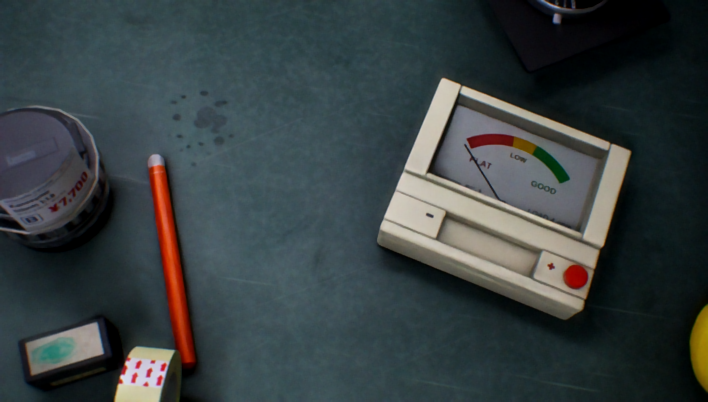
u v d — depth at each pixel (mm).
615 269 446
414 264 438
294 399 408
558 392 419
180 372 396
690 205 464
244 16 487
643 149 475
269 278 430
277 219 442
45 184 345
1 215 374
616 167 431
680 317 439
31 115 386
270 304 425
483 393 416
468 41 493
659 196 464
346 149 460
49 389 397
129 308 418
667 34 506
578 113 480
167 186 437
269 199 446
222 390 407
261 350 415
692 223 460
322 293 429
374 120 468
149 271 426
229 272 429
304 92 472
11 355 405
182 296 414
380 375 415
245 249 434
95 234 429
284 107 467
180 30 480
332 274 433
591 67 493
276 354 415
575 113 480
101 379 404
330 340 420
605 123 479
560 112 480
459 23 497
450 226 425
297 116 466
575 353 427
